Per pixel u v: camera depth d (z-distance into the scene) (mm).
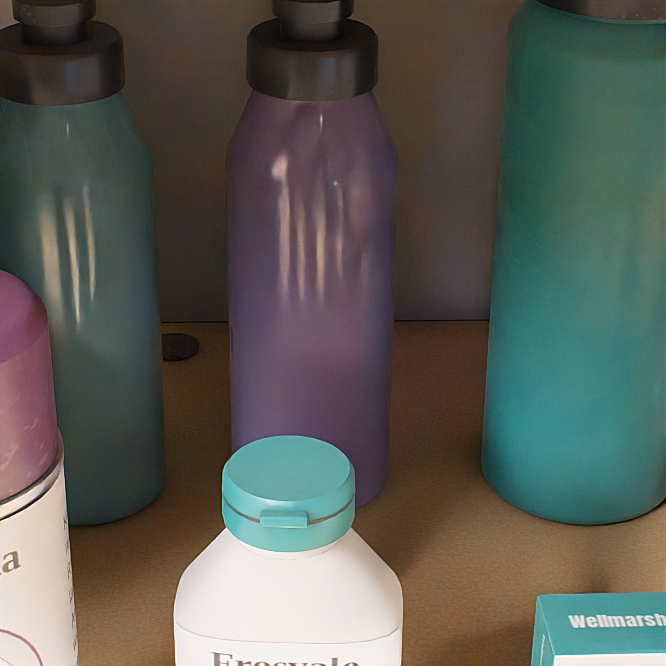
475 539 709
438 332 884
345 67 634
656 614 485
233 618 456
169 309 908
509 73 656
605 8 612
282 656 459
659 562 695
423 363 852
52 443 435
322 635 456
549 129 639
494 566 691
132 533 710
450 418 802
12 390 411
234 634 457
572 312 668
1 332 408
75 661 473
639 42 615
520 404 701
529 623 656
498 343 706
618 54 615
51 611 449
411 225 889
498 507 732
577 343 673
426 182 877
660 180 640
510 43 652
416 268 901
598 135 630
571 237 653
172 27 832
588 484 704
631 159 633
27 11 625
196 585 463
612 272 656
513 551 701
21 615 439
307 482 446
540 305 674
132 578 681
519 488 720
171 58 840
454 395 822
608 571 689
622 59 615
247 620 455
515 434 710
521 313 684
